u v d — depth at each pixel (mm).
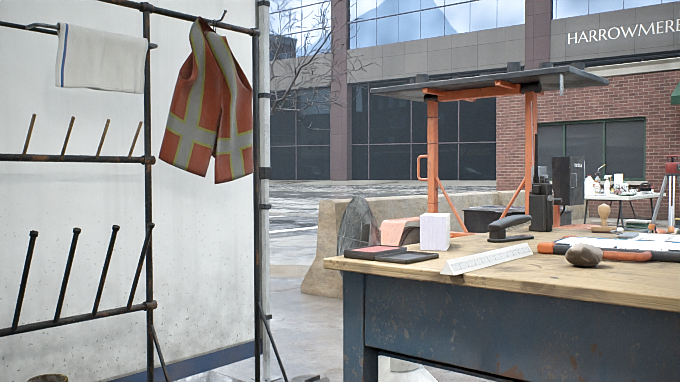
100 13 2430
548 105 15192
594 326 876
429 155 4703
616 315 856
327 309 4693
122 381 2521
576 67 4039
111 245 2182
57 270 2315
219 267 2896
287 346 3681
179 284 2725
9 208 2181
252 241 3053
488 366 983
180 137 2512
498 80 4058
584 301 884
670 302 785
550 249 1201
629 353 846
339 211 5144
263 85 3041
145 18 2432
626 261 1102
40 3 2252
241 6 2980
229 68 2615
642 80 13806
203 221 2822
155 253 2634
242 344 3010
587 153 14751
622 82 14078
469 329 1003
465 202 6771
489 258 1062
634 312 841
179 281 2724
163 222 2662
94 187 2422
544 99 15254
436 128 4699
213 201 2865
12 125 2183
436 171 4706
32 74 2235
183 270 2739
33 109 2238
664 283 879
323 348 3635
